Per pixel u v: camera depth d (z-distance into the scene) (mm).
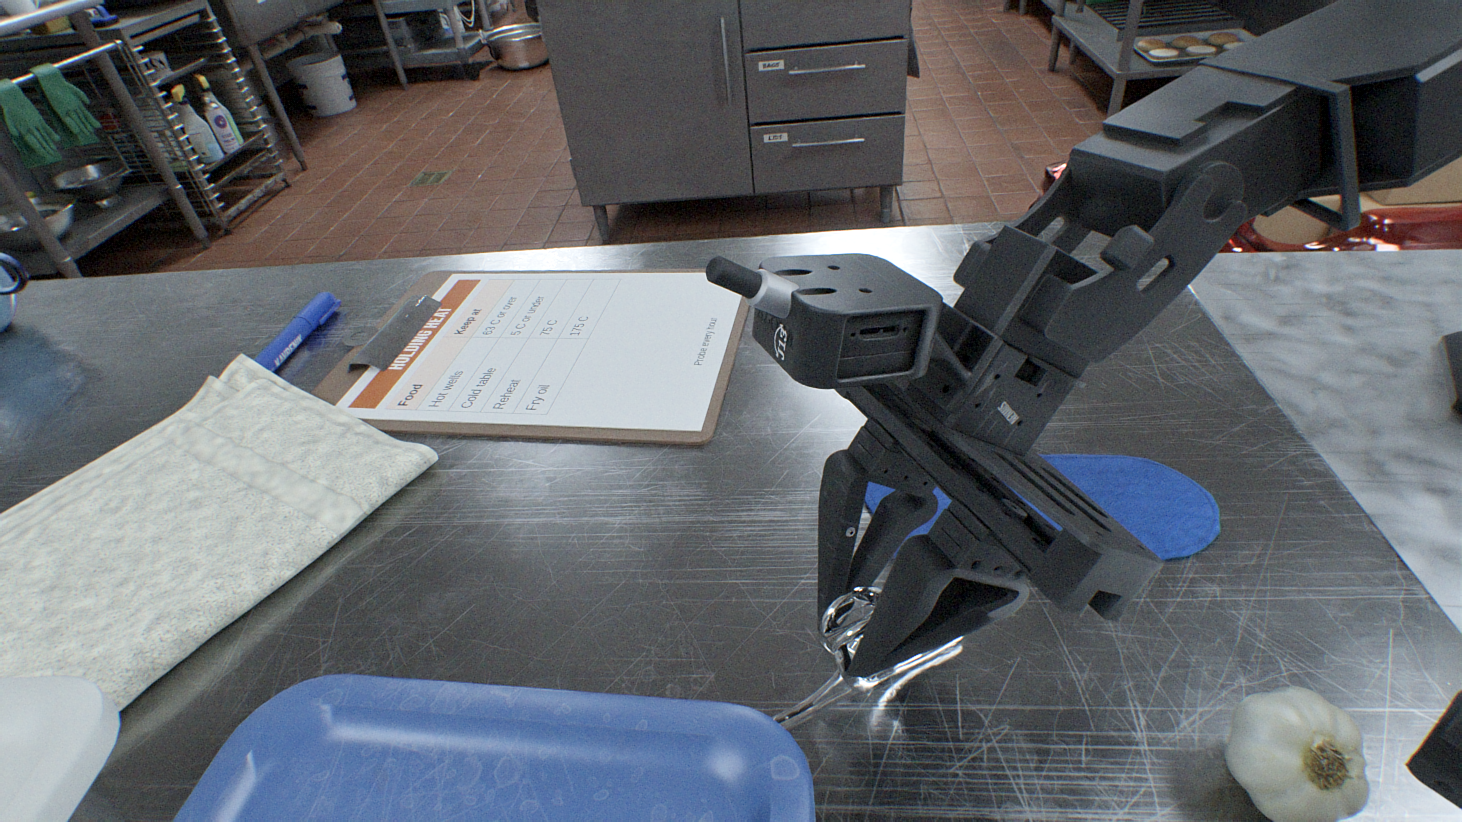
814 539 428
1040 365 269
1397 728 317
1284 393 584
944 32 4569
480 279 705
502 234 2965
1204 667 346
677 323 611
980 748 328
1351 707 326
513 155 3658
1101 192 271
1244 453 446
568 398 548
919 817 309
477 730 249
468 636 401
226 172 3359
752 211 2897
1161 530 406
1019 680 351
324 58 4579
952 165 3043
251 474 498
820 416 511
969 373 260
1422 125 230
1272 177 253
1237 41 3086
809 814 215
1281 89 242
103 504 490
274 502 474
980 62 4044
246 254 3065
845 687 357
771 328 241
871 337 228
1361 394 575
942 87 3794
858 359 229
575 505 469
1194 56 2974
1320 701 290
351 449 509
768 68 2359
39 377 657
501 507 474
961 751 328
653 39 2331
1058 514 235
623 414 527
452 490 491
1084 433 472
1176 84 273
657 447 503
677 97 2432
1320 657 344
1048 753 324
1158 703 336
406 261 762
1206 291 701
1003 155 3068
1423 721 318
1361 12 257
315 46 5033
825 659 369
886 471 319
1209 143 242
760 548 427
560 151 3633
